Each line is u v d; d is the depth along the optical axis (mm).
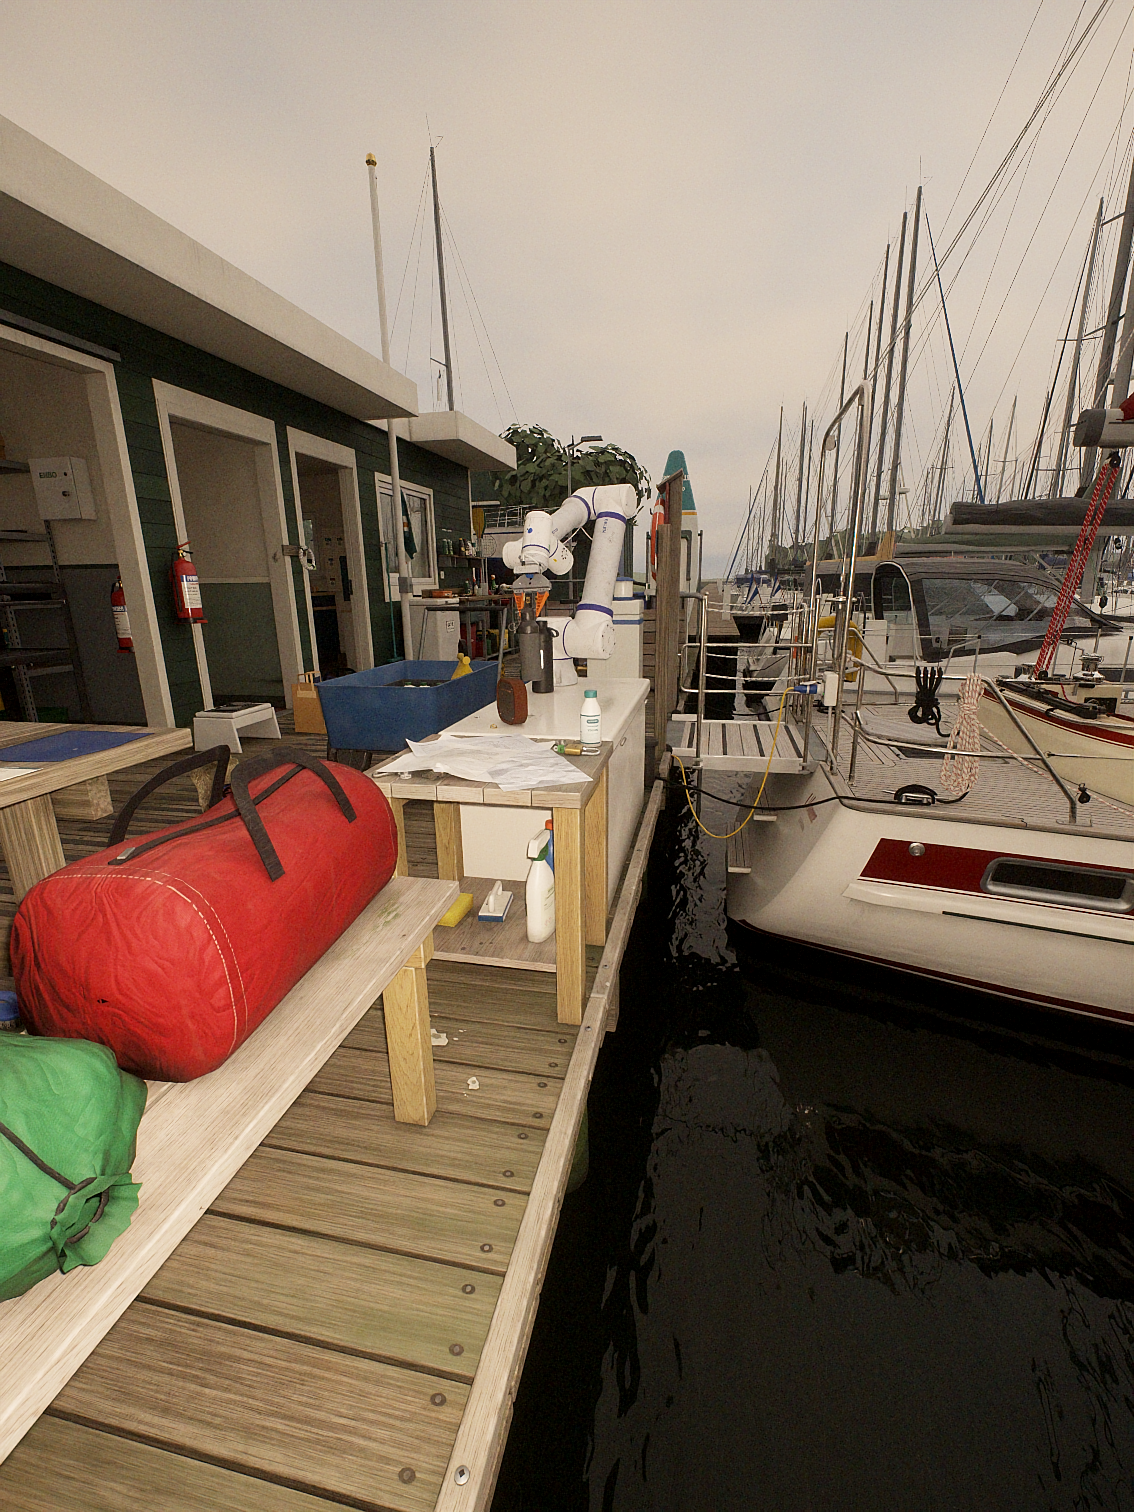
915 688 7092
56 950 764
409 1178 1183
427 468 7786
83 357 3554
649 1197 2292
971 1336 1861
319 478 9426
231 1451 815
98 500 4188
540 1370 1794
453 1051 1502
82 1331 542
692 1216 2222
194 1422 843
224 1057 801
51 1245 548
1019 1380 1758
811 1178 2356
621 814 2317
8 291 3171
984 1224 2181
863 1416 1687
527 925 1645
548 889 1636
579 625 2711
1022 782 3381
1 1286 536
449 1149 1243
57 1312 551
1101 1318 1901
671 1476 1579
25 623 4549
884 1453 1615
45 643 4557
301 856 950
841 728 4632
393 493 6486
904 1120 2601
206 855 838
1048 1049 2979
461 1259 1041
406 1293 993
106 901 745
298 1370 897
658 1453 1621
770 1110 2659
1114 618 7523
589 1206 2262
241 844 898
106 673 4515
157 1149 710
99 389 3716
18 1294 557
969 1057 2936
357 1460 805
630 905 2015
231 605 5545
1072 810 2746
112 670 4498
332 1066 1460
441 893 1283
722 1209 2245
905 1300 1956
